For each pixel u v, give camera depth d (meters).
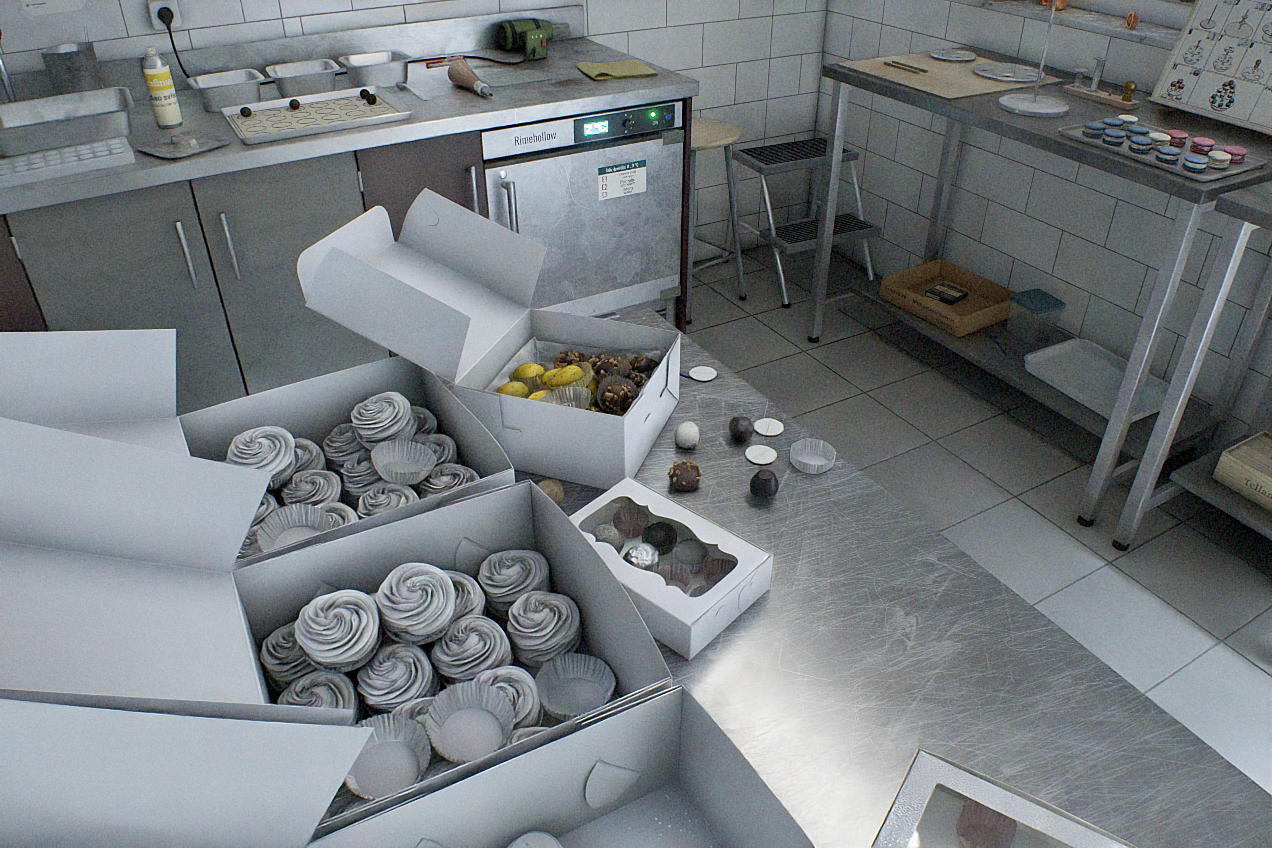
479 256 1.089
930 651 0.783
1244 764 1.705
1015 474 2.481
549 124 2.339
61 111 2.166
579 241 2.551
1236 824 0.639
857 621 0.813
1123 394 2.088
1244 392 2.397
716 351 3.046
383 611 0.710
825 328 3.180
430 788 0.562
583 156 2.427
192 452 0.925
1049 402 2.498
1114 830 0.639
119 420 0.868
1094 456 2.549
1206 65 2.152
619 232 2.603
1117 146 1.982
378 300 0.939
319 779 0.493
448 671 0.722
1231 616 2.031
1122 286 2.633
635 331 1.078
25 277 1.883
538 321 1.115
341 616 0.691
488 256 1.085
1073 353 2.705
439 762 0.654
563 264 2.562
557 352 1.121
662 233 2.680
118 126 2.053
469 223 1.068
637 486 0.906
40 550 0.619
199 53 2.405
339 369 2.363
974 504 2.375
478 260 1.093
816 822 0.649
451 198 2.288
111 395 0.852
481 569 0.812
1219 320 2.403
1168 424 2.007
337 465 0.966
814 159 3.278
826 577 0.860
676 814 0.655
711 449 1.032
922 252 3.303
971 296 2.994
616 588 0.708
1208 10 2.146
